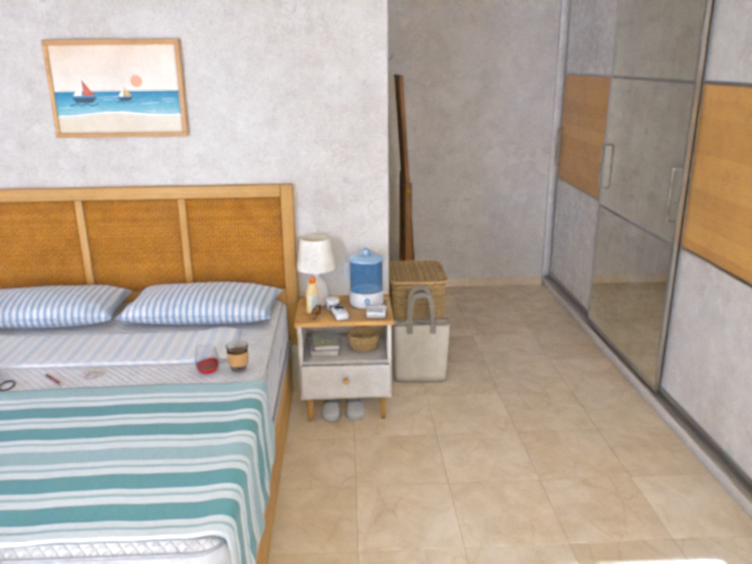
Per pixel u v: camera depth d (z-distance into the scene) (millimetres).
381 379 3284
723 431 2891
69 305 3029
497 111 4941
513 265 5331
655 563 2419
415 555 2472
